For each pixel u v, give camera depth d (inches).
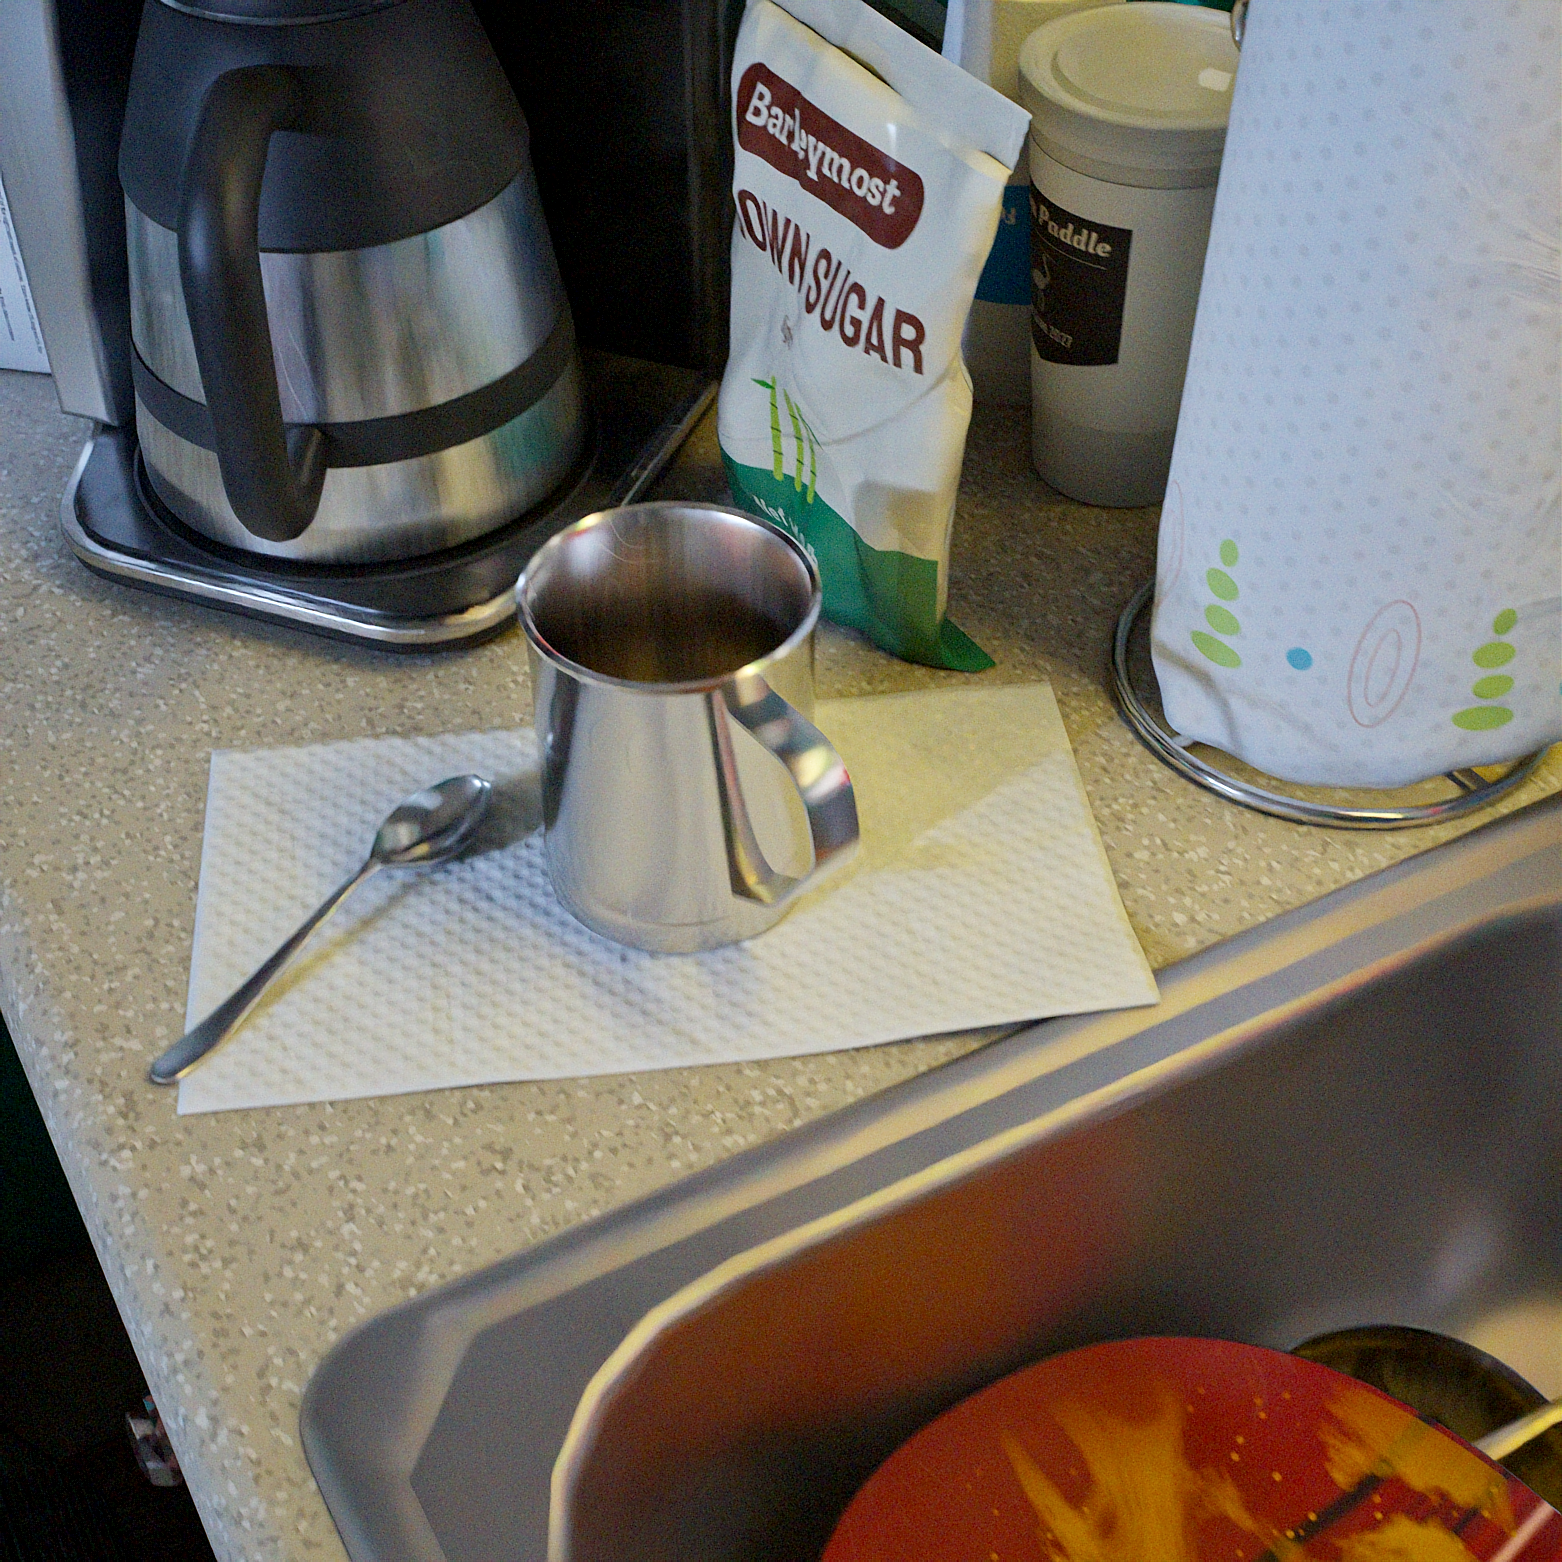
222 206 24.15
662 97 30.86
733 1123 24.20
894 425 27.39
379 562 30.16
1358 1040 26.11
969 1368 25.87
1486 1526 24.65
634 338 33.74
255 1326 22.33
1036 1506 25.13
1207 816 27.73
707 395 33.42
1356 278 23.46
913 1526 24.77
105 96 29.74
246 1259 22.92
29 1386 62.60
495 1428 21.33
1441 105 21.92
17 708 29.28
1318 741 27.45
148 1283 22.76
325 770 28.34
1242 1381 26.05
